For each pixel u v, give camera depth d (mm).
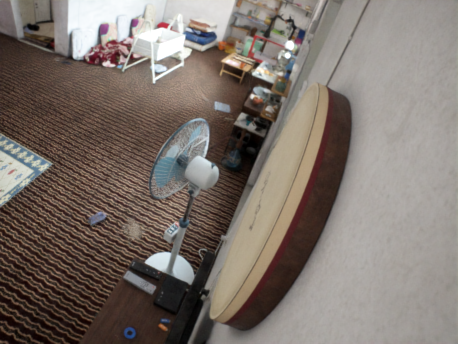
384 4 390
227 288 425
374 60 351
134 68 4278
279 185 390
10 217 1791
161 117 3412
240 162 3167
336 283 213
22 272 1546
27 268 1577
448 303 101
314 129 331
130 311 1182
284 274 308
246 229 553
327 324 192
